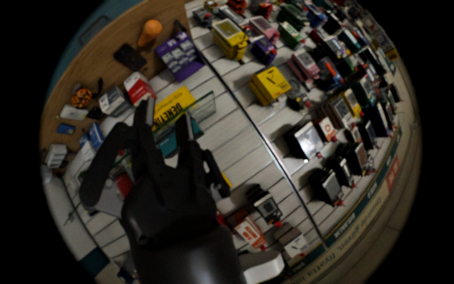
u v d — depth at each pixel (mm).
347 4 579
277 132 614
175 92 580
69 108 298
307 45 649
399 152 740
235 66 609
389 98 566
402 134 757
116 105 468
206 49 602
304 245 495
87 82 311
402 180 701
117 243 530
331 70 428
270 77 492
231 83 605
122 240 535
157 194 74
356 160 516
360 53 666
